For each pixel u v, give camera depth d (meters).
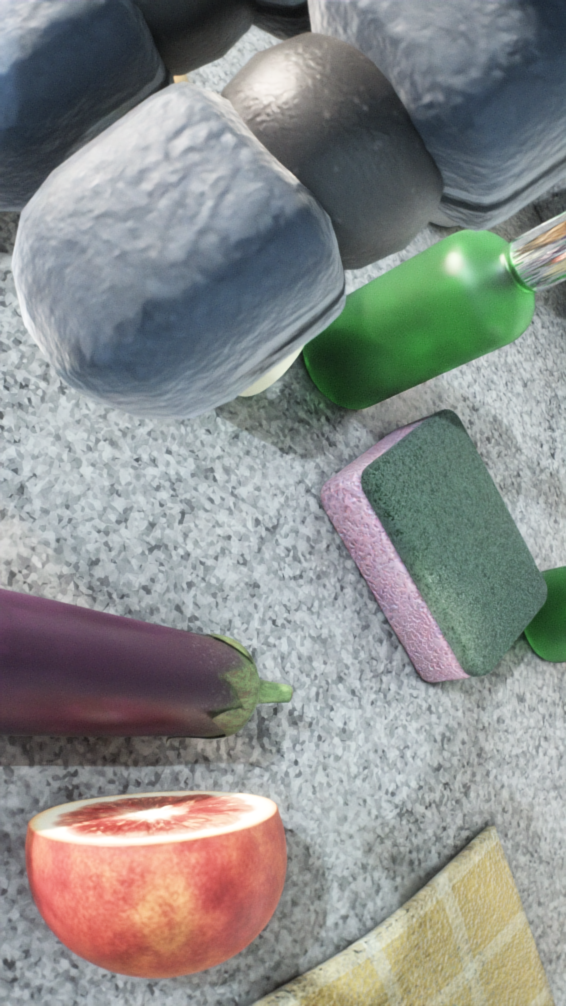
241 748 0.309
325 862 0.319
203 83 0.375
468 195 0.051
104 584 0.292
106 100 0.054
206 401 0.054
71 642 0.239
